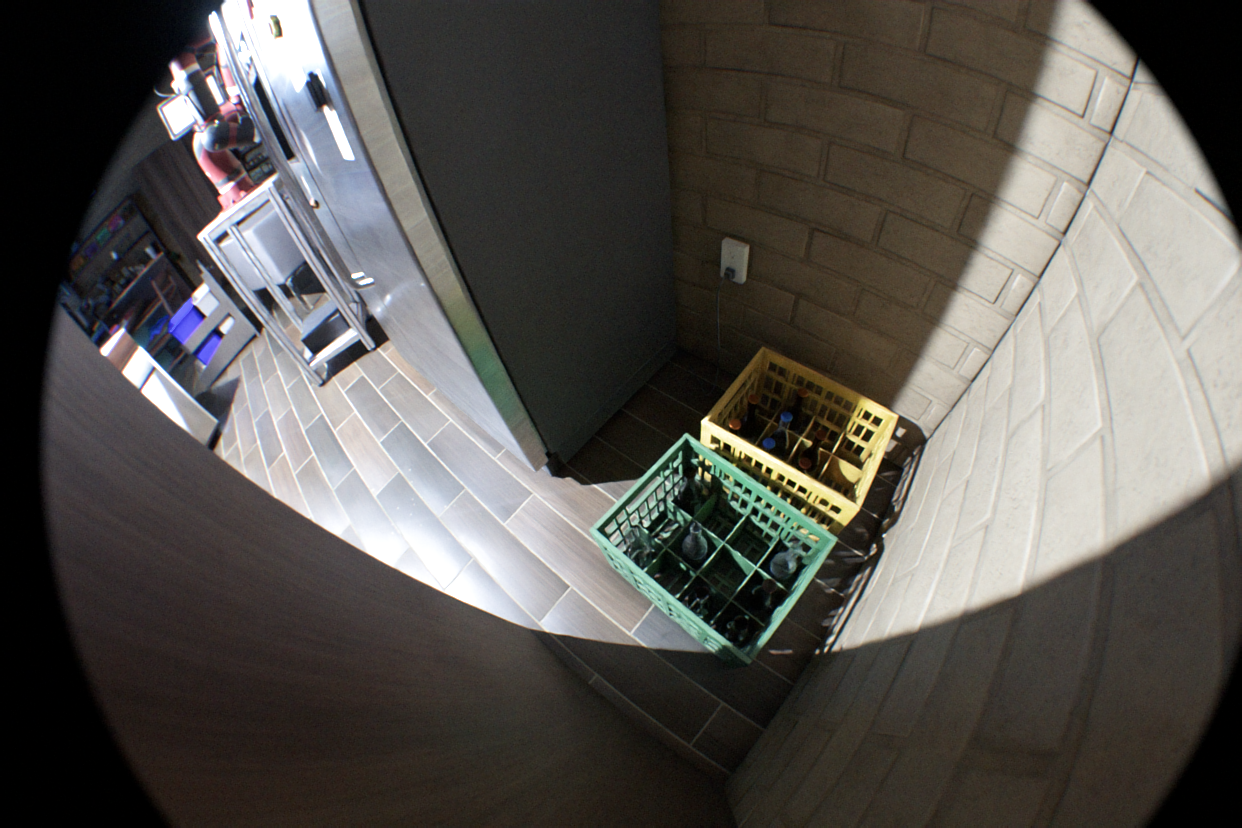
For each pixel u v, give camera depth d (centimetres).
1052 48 22.6
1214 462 9.2
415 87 35.3
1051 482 29.3
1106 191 27.7
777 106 62.3
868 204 67.3
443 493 120.3
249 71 37.3
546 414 100.5
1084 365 29.5
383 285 78.2
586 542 109.2
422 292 60.5
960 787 18.0
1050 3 17.0
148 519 10.7
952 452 72.0
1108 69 18.0
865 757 33.7
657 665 90.4
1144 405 17.5
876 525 105.3
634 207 85.3
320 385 155.4
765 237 90.1
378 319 120.8
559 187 66.1
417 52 31.9
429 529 113.5
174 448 16.4
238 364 184.6
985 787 15.8
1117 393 21.9
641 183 82.2
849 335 95.1
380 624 30.7
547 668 71.7
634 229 89.7
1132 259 21.9
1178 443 12.8
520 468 123.6
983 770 17.2
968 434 65.7
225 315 169.9
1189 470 11.2
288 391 158.8
